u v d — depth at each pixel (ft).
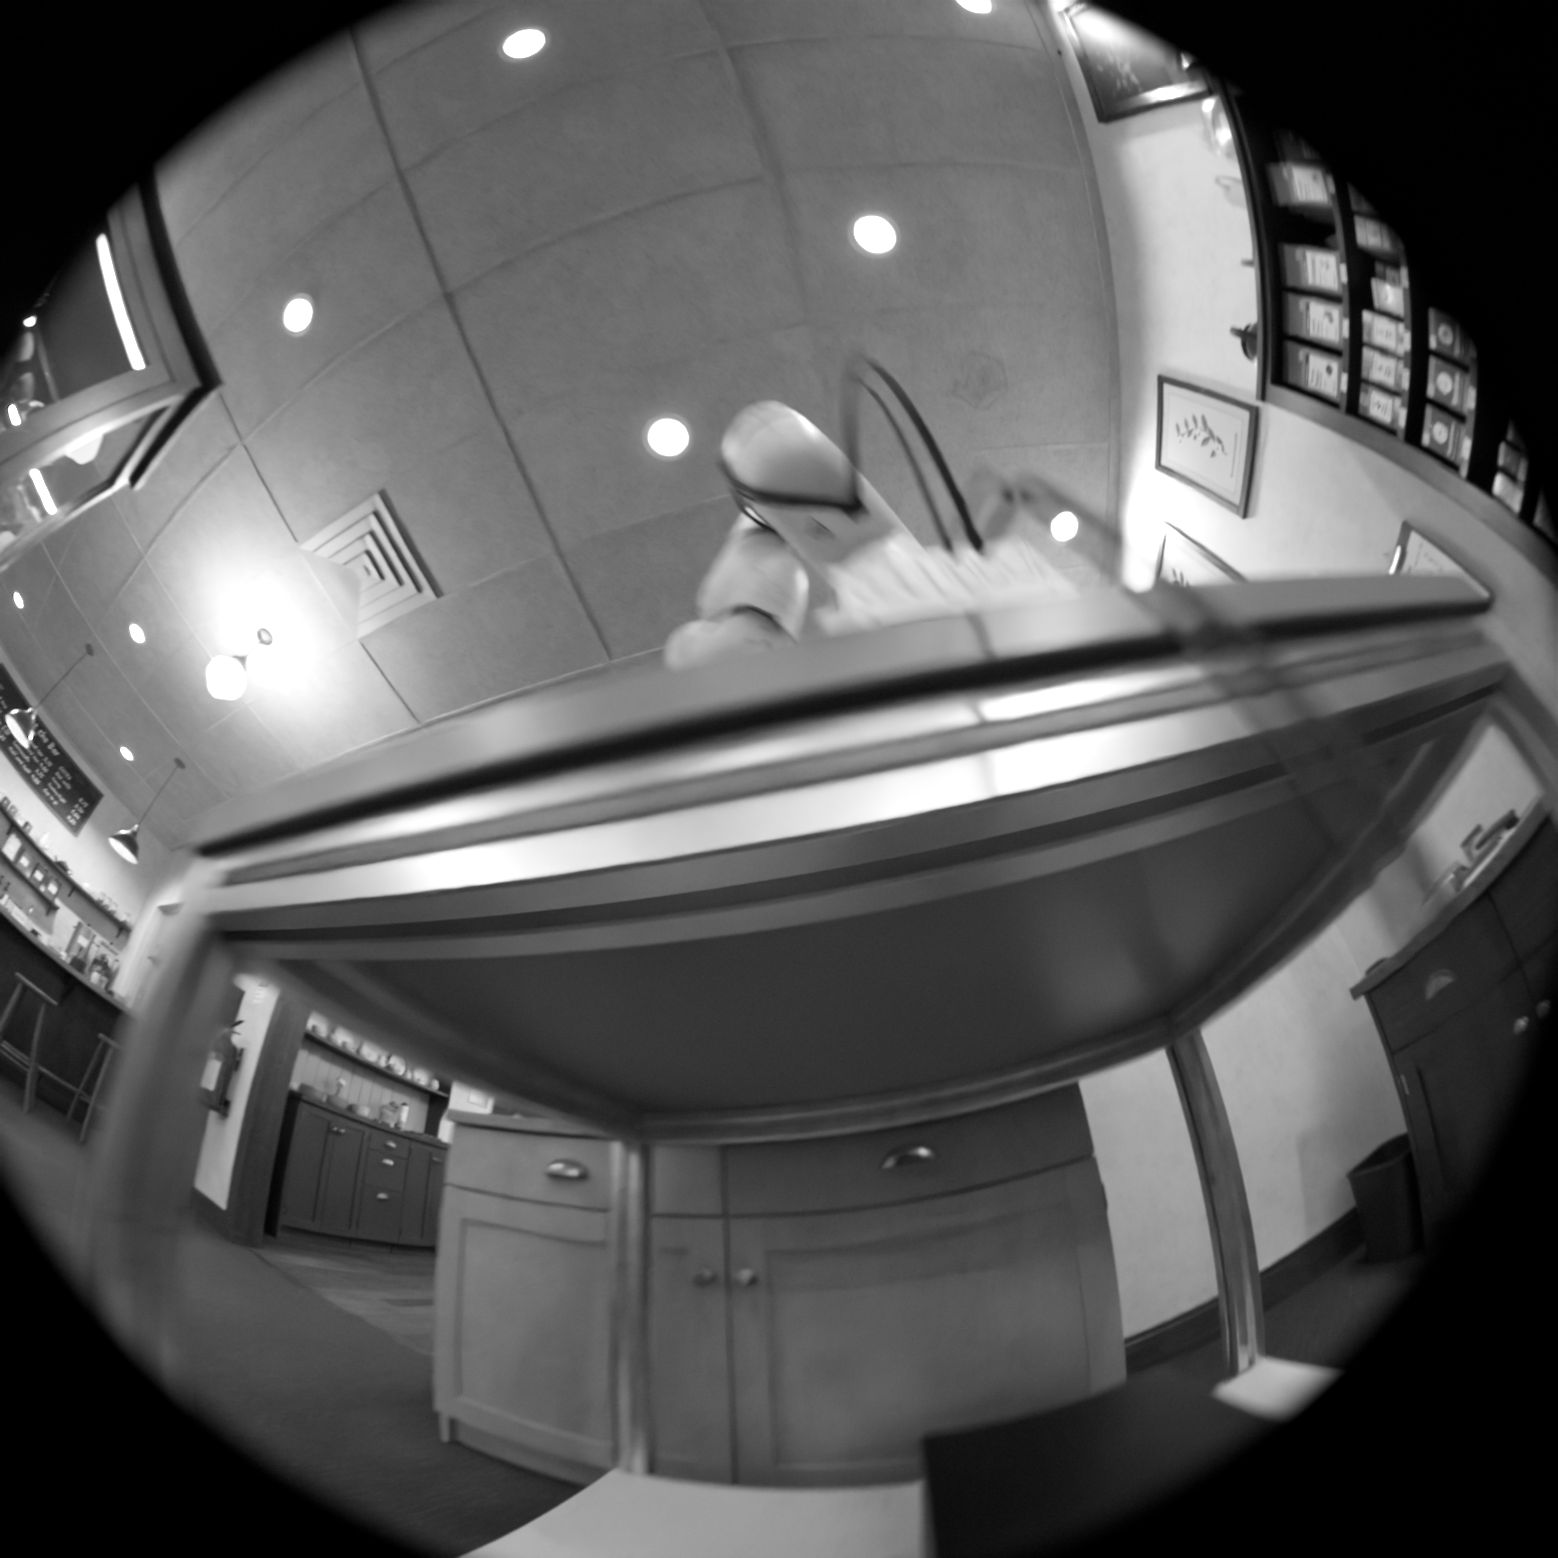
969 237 3.704
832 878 0.540
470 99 2.013
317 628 7.053
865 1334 1.730
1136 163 1.975
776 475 1.093
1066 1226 1.838
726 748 0.565
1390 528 1.781
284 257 2.836
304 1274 3.423
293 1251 4.127
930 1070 1.882
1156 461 4.725
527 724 0.637
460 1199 2.630
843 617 0.804
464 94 1.928
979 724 0.507
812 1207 2.328
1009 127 2.425
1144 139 1.591
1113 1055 1.892
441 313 4.137
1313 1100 2.264
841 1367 1.608
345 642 7.326
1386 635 0.404
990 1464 0.460
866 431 5.668
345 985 0.991
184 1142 0.425
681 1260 2.242
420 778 0.623
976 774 0.462
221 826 0.739
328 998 0.899
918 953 1.012
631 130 2.776
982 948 1.024
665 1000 1.137
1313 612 0.440
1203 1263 1.883
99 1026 4.582
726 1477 1.121
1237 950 1.407
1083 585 7.103
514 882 0.508
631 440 5.687
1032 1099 2.402
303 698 8.035
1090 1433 0.432
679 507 6.377
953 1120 2.472
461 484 5.826
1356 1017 2.454
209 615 6.417
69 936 6.812
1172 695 0.476
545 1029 1.323
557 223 3.576
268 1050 5.410
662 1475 1.143
